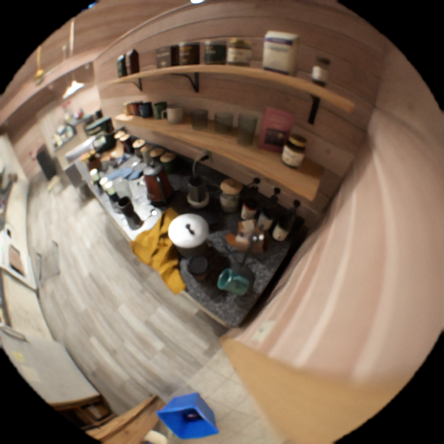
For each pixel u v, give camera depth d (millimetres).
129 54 495
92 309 1313
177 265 763
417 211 71
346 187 439
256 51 382
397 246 96
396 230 107
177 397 845
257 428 566
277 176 525
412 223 77
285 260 1108
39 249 1612
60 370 457
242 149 606
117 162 1256
